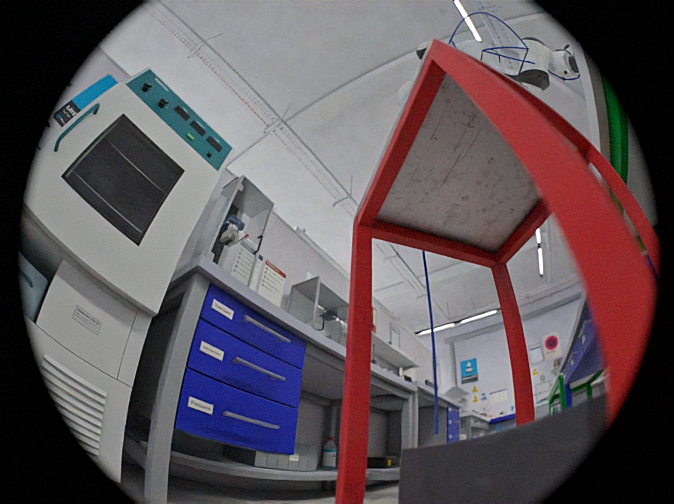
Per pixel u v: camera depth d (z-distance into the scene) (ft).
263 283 6.493
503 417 14.312
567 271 16.360
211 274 2.680
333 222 14.662
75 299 1.568
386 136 10.790
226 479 3.699
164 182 3.433
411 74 8.029
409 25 7.103
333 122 10.474
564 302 16.643
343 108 9.289
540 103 1.060
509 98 0.494
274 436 2.639
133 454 1.687
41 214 1.282
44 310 1.250
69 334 1.418
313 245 9.357
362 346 1.377
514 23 5.565
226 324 2.740
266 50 8.112
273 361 3.081
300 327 3.514
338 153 11.579
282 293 6.913
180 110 3.002
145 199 2.878
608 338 0.217
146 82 2.537
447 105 1.283
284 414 2.890
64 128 1.492
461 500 0.527
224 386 2.432
